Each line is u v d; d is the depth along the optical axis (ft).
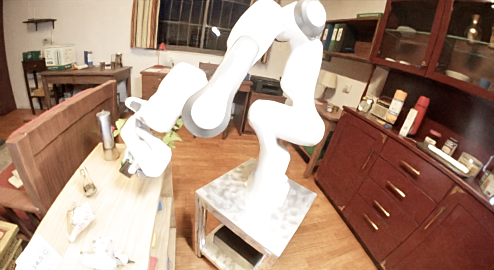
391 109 3.200
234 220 1.919
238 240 2.720
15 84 5.421
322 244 3.674
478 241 1.294
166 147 1.346
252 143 7.564
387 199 3.106
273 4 1.327
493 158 1.786
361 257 3.370
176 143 6.463
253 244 1.799
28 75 5.548
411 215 2.530
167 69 6.633
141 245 1.158
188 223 3.660
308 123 1.657
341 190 4.456
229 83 1.166
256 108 1.816
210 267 2.879
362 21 4.437
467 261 1.352
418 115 3.092
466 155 2.116
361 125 3.967
